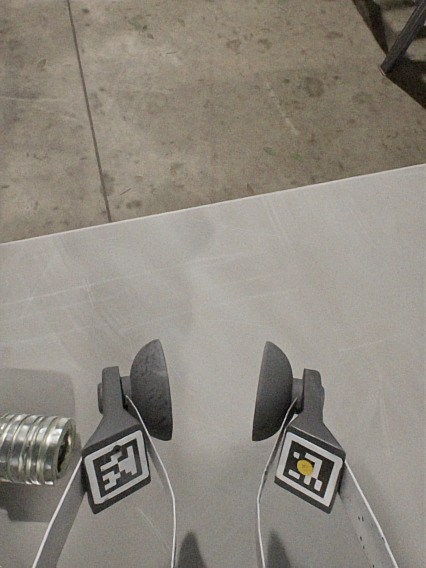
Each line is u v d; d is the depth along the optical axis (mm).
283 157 1194
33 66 1218
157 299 272
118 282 273
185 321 269
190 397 254
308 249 294
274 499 240
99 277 273
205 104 1230
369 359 272
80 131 1161
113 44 1271
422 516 245
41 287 268
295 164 1190
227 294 278
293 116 1245
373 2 1433
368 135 1247
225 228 293
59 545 93
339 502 243
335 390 264
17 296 265
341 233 300
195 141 1185
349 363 270
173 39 1299
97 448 105
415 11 1132
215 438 248
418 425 261
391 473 251
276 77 1287
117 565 223
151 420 129
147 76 1244
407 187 318
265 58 1308
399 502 246
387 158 1226
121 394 124
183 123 1201
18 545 222
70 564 221
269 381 130
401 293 289
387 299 287
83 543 225
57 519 91
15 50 1230
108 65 1244
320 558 233
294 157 1196
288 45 1334
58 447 209
